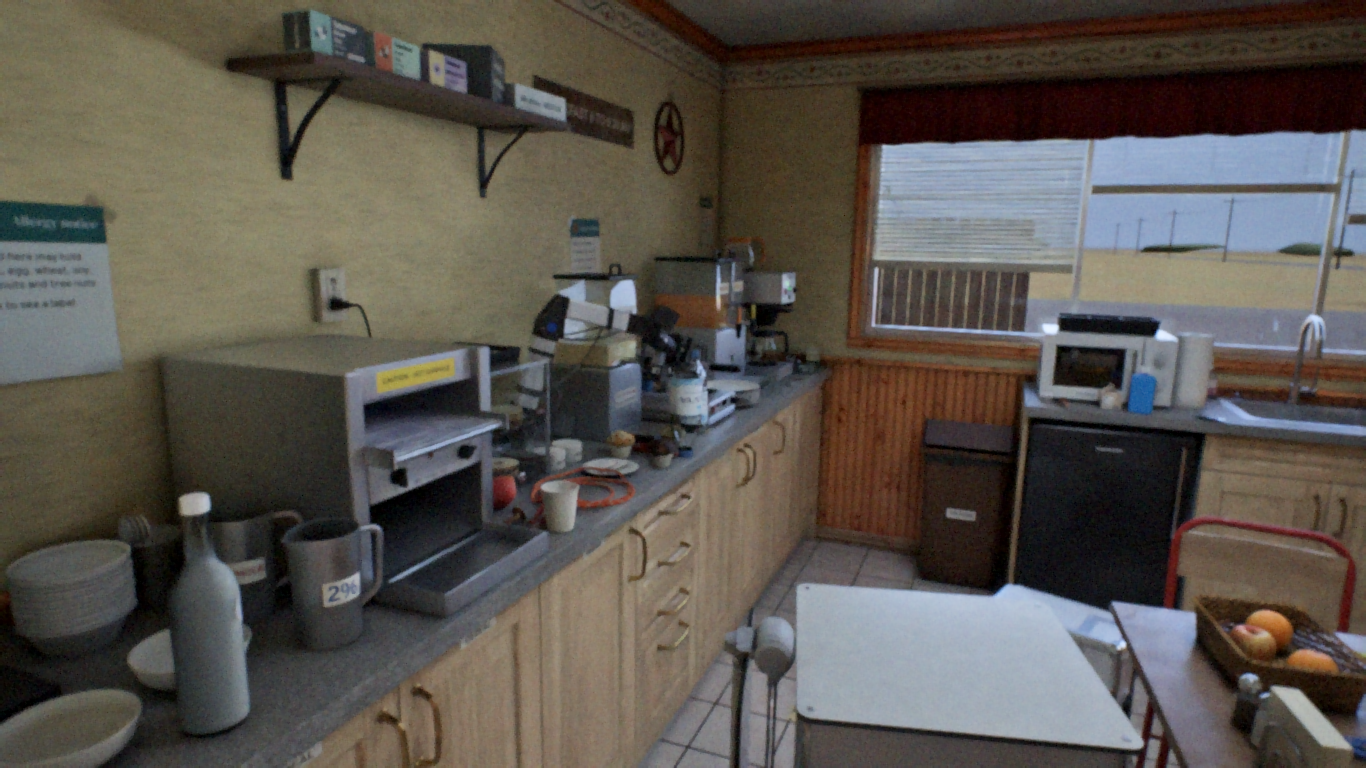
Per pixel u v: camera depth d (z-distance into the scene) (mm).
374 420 1517
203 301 1474
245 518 1285
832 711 1090
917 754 1084
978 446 3446
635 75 3033
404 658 1148
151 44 1347
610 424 2376
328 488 1270
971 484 3456
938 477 3504
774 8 3182
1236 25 3099
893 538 3947
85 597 1107
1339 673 1324
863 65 3643
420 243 2004
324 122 1696
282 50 1585
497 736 1469
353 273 1807
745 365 3587
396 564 1403
